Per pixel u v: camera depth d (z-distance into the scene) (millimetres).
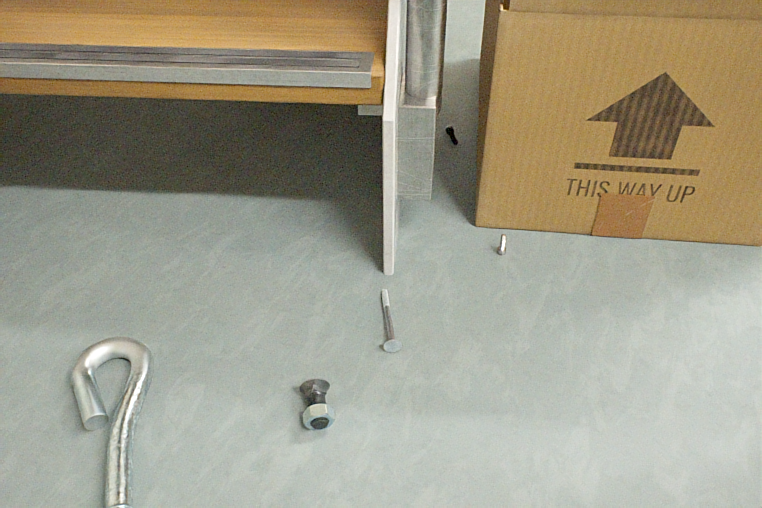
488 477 499
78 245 697
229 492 495
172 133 847
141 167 795
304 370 574
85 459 517
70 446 525
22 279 662
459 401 548
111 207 741
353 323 611
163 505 488
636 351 582
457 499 487
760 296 625
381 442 522
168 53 563
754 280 640
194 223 718
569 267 658
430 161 610
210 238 700
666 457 508
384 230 619
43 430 536
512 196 671
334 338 599
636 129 603
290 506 486
